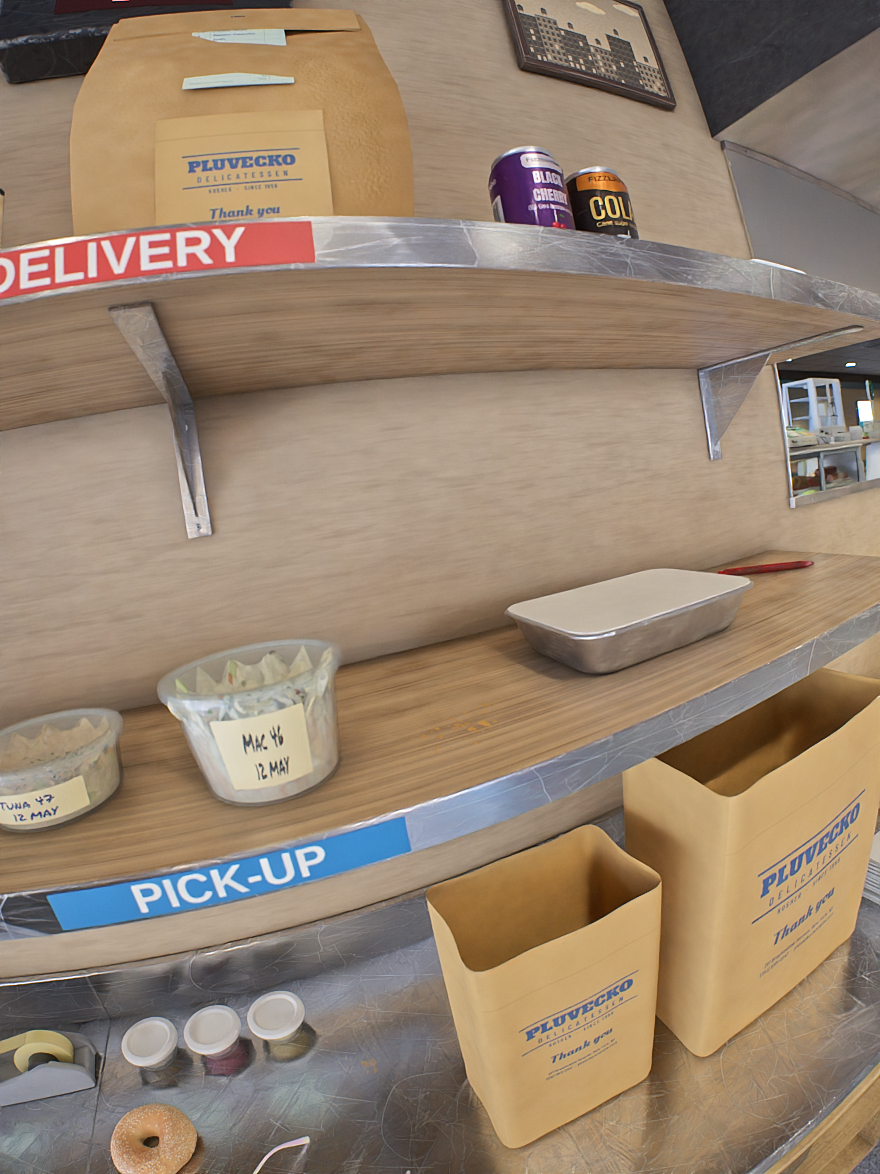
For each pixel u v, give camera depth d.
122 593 0.480
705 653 0.425
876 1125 0.510
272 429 0.528
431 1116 0.346
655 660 0.433
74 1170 0.252
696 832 0.357
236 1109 0.351
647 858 0.420
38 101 0.407
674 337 0.521
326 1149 0.313
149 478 0.486
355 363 0.479
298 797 0.296
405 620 0.586
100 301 0.238
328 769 0.317
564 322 0.433
